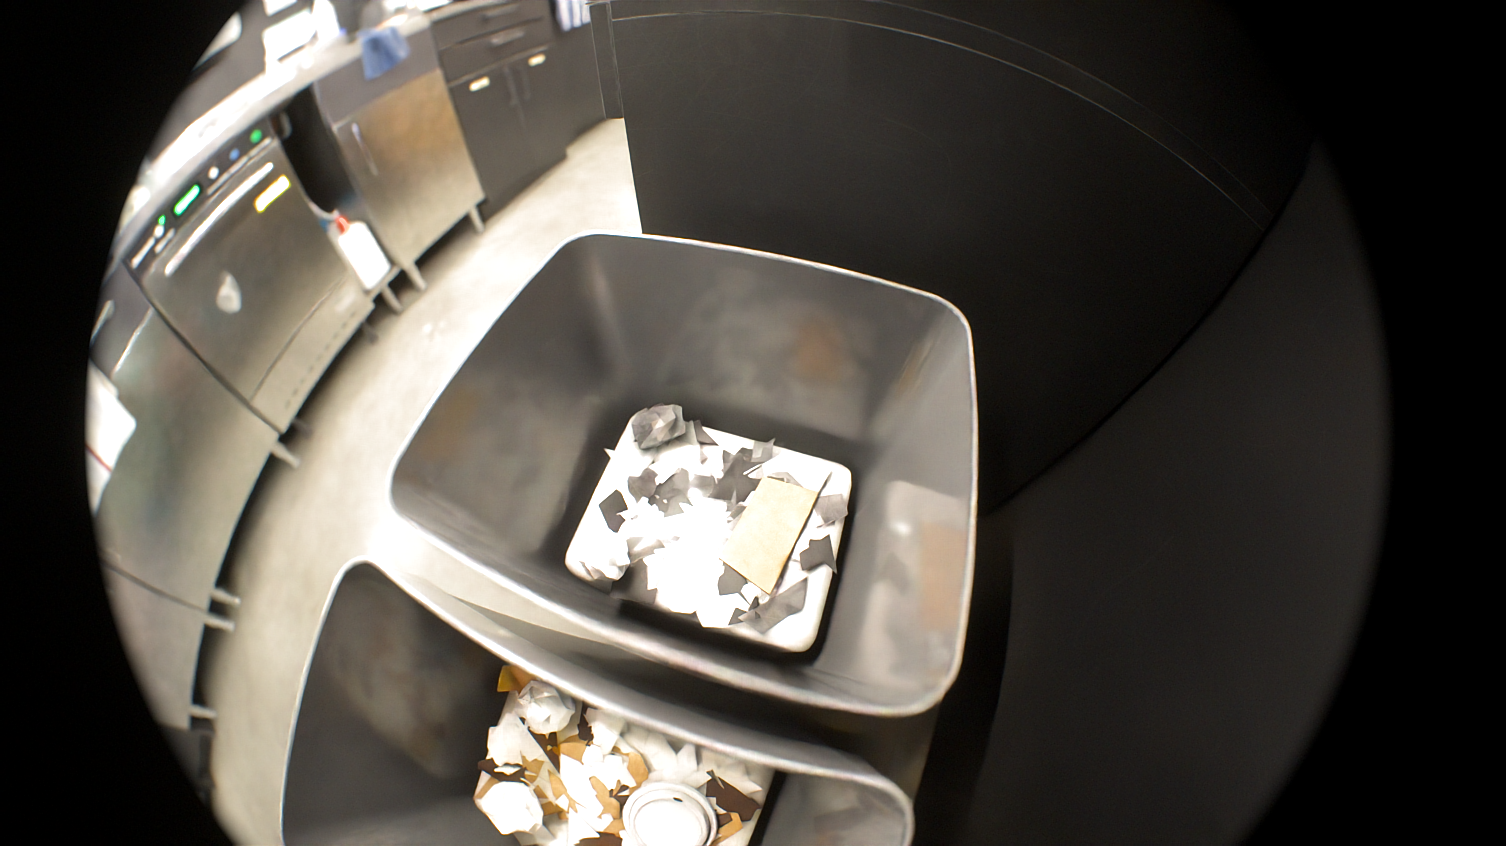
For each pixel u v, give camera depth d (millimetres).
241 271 412
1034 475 483
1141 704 179
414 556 636
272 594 529
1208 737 96
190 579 314
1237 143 85
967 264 288
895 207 272
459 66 762
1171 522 224
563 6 1007
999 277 285
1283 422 113
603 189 1342
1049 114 164
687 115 253
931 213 265
